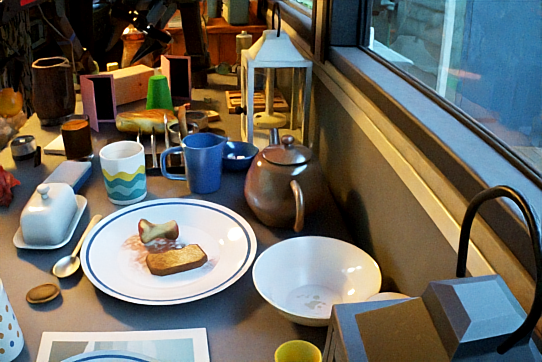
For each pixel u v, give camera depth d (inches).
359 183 27.45
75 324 20.50
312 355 17.77
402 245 20.99
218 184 32.88
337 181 32.52
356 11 32.13
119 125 40.49
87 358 17.58
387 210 22.91
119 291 22.01
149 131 40.78
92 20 185.30
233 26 67.12
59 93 43.42
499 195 7.70
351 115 27.89
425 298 9.10
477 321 7.69
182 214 29.25
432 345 8.22
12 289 22.19
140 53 35.65
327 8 32.30
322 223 29.73
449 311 8.15
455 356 7.56
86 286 23.18
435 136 17.64
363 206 26.83
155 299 21.67
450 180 16.42
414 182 19.13
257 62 34.43
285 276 23.60
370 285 21.69
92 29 187.34
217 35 67.78
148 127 40.50
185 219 28.96
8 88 35.66
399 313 9.58
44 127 44.55
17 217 28.84
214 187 32.65
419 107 20.75
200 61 53.73
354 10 32.08
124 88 50.08
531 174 14.28
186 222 28.80
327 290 23.46
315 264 24.22
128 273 24.12
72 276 23.81
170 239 26.95
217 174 32.34
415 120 19.38
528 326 6.43
